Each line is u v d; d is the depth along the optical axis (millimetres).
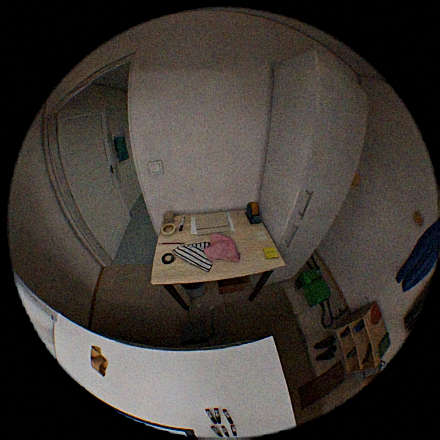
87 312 706
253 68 403
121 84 858
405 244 325
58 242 568
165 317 1009
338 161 467
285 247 844
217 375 257
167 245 772
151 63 272
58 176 480
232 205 1061
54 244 505
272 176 784
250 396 168
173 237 825
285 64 289
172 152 714
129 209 2295
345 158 456
